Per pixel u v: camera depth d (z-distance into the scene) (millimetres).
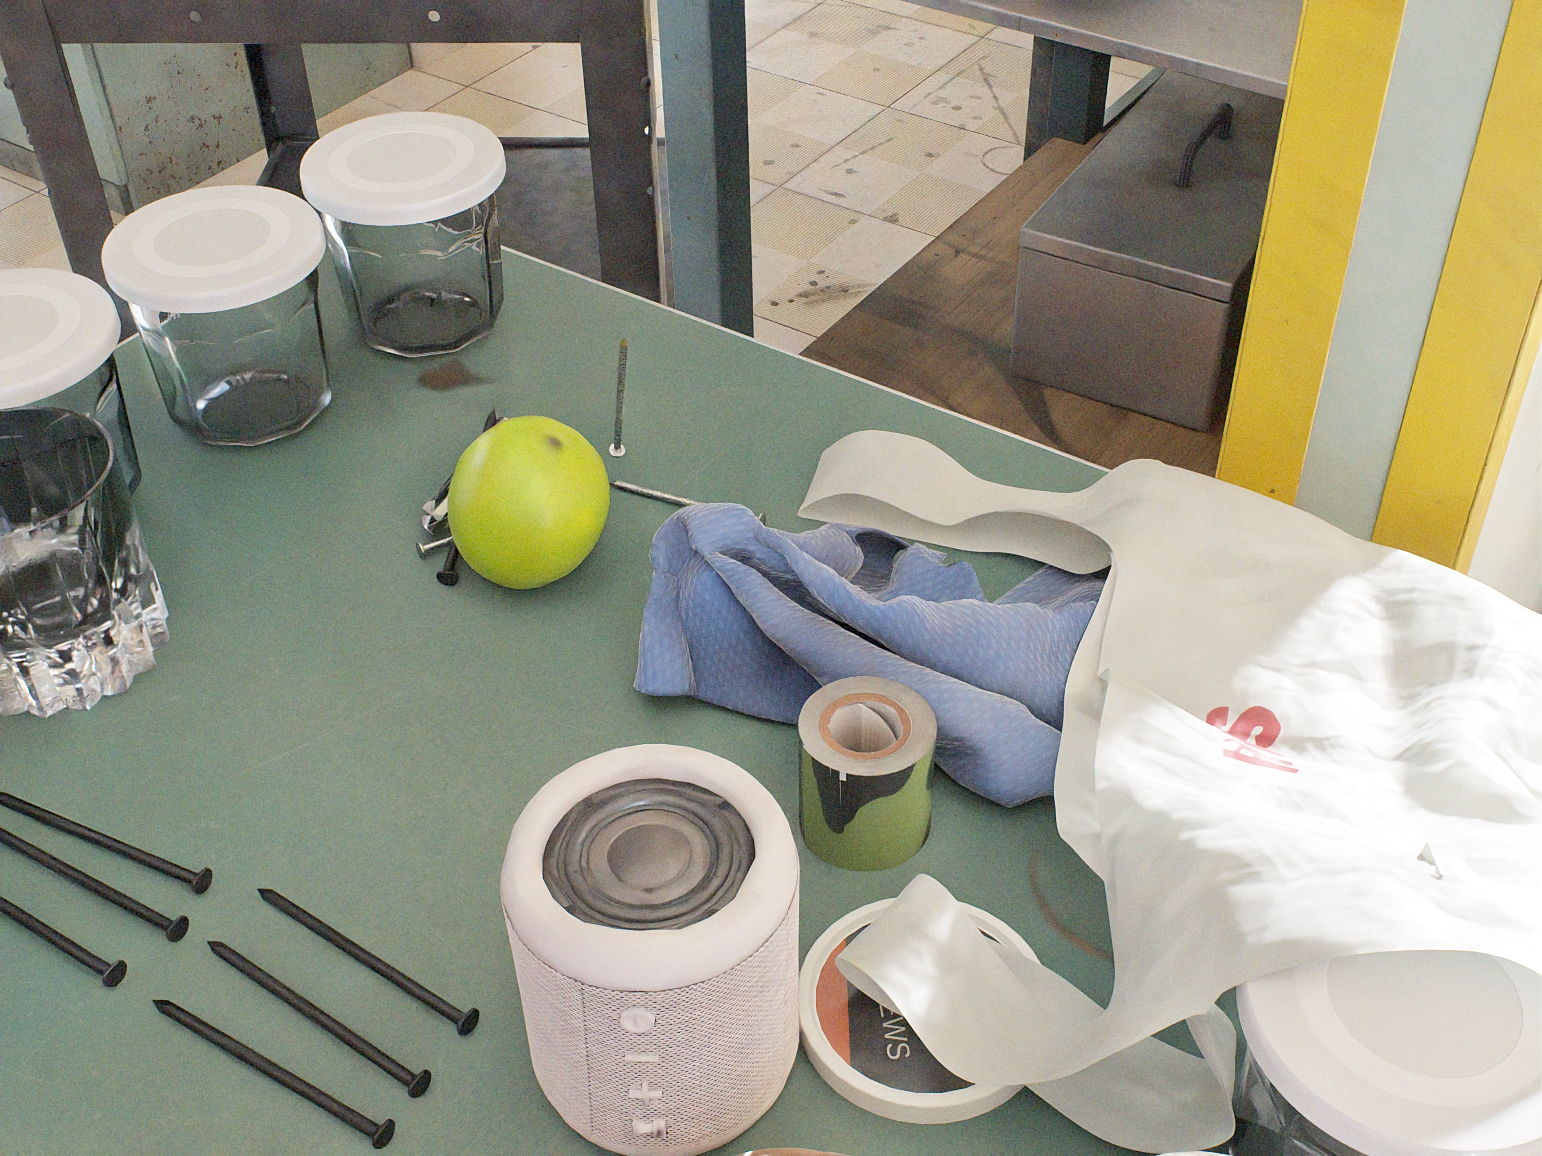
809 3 3132
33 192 2653
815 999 586
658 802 528
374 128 868
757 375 869
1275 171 792
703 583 685
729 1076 523
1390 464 844
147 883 635
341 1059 579
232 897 630
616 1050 506
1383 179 767
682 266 1509
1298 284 816
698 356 882
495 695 704
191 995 598
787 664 688
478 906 625
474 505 709
